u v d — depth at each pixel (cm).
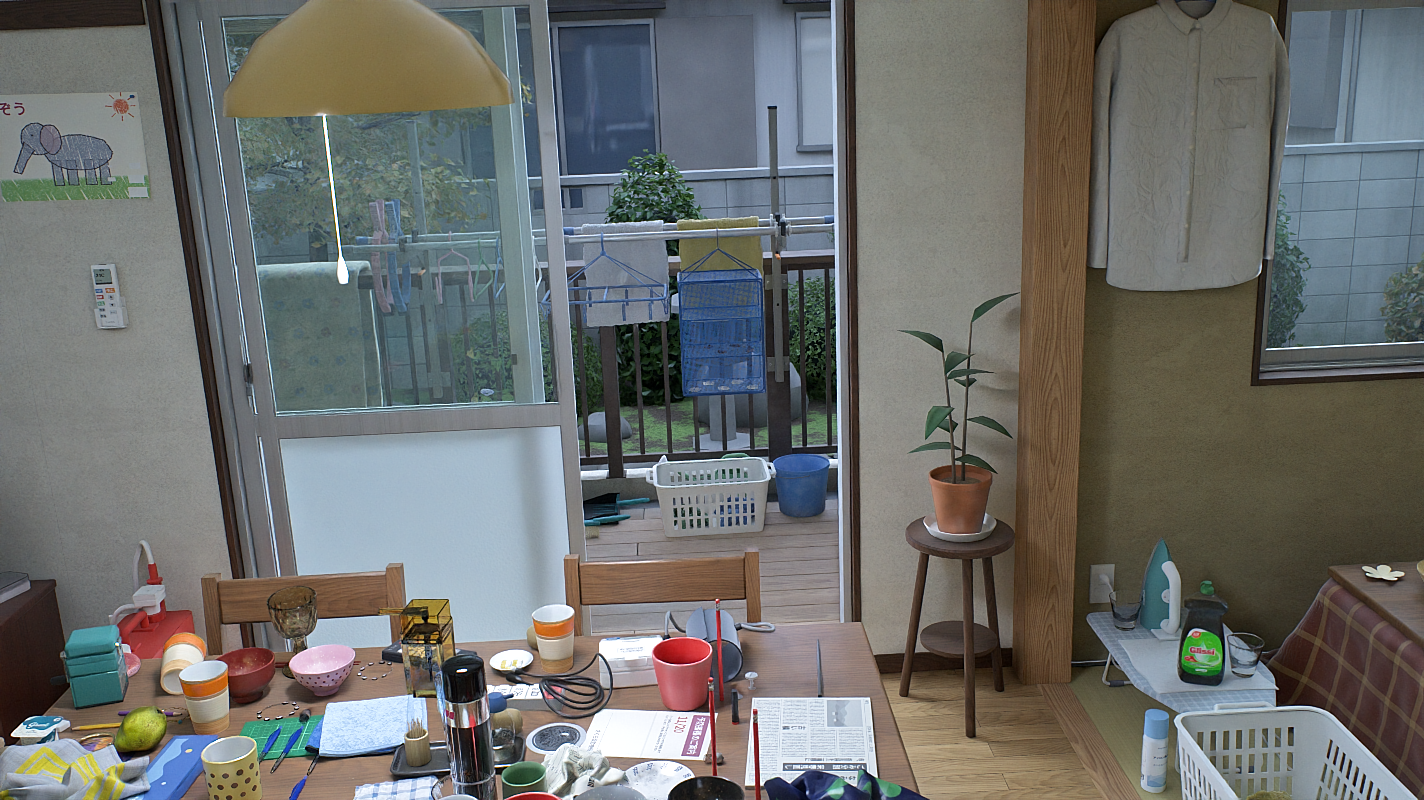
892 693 361.3
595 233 478.7
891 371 349.8
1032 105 325.4
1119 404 354.9
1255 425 358.1
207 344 341.7
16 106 322.3
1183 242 334.3
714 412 702.8
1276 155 330.0
